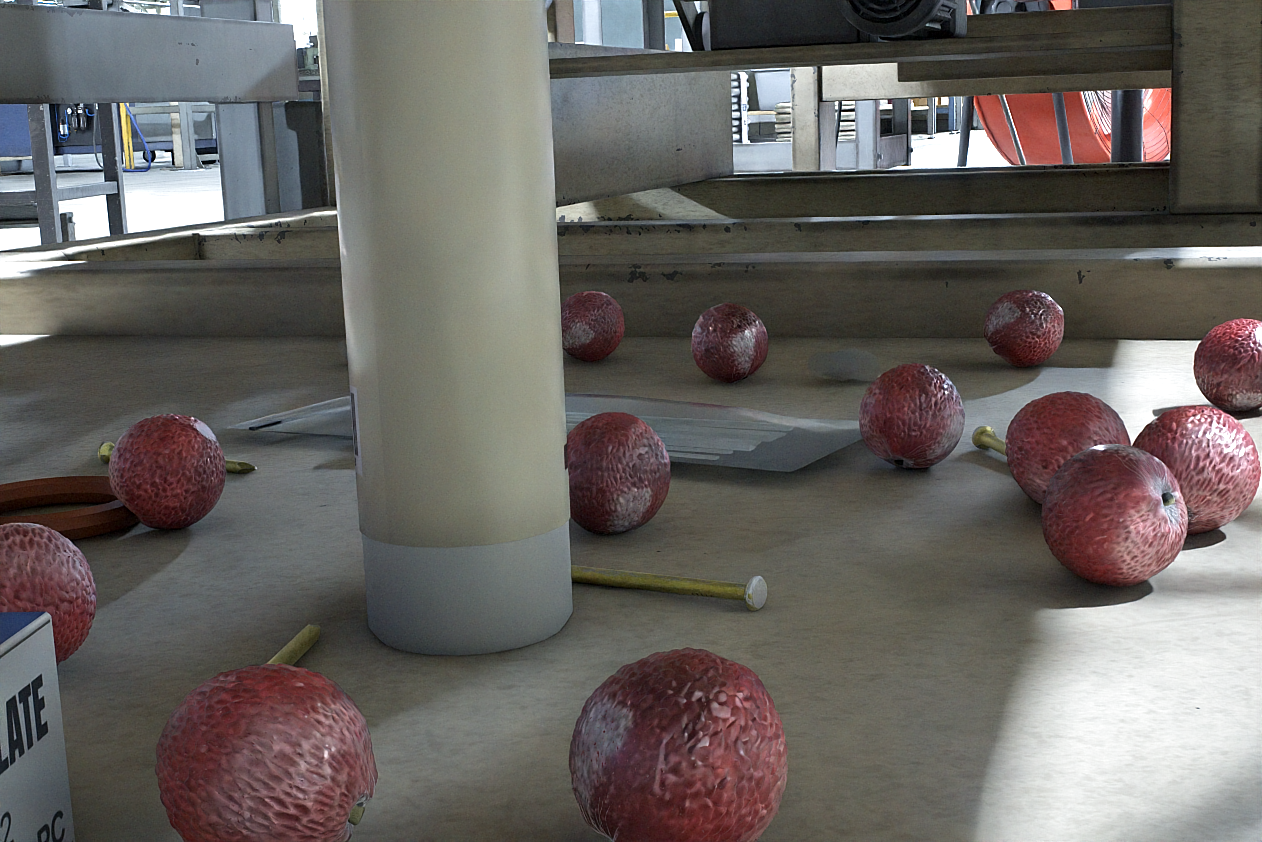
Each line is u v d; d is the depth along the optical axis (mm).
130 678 408
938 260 932
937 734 351
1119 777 326
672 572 482
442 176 392
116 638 441
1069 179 1950
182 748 285
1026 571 469
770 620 434
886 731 354
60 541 410
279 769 280
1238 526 508
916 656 401
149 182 8907
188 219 5114
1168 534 434
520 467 410
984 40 1248
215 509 585
